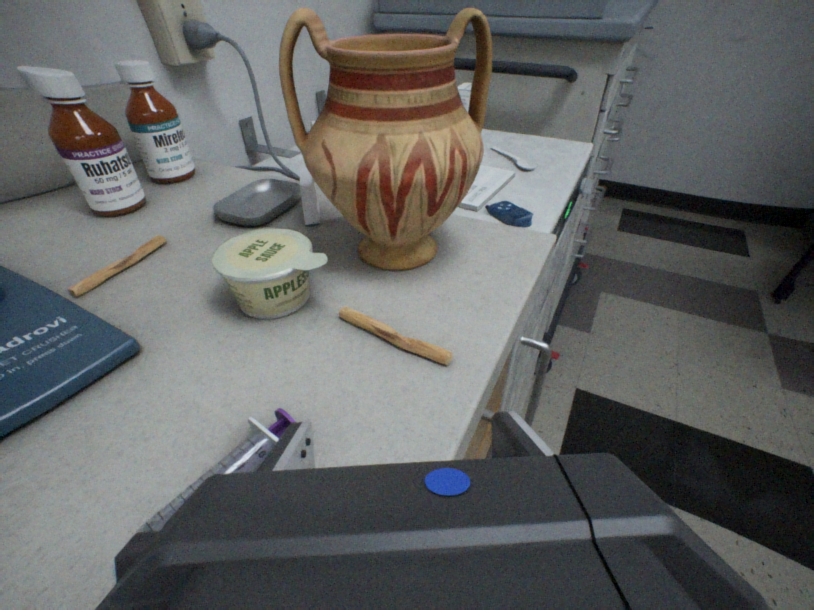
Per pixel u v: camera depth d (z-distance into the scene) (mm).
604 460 93
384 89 293
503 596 63
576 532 74
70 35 549
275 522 77
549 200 636
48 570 206
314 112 976
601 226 2319
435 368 299
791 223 2275
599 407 1380
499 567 69
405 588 65
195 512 81
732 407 1373
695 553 75
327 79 983
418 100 299
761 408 1371
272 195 525
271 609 62
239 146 814
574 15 835
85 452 251
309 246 340
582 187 780
